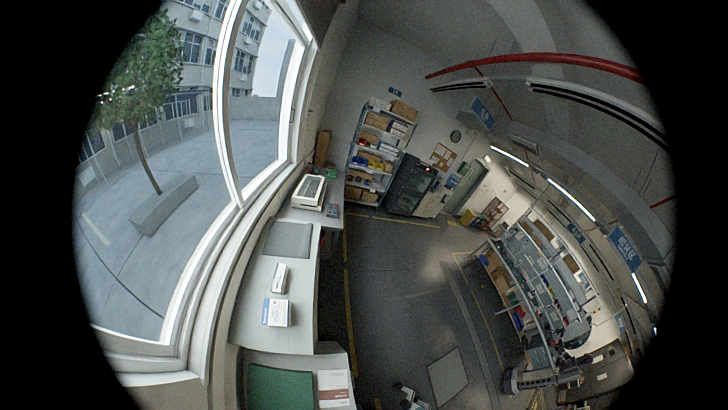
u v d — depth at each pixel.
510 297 1.813
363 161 2.210
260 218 0.590
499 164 2.854
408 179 2.249
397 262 1.916
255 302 0.375
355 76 1.294
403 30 0.667
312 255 0.687
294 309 0.442
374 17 0.501
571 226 0.925
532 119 0.881
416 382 0.685
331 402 0.219
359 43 0.891
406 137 2.173
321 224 0.970
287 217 0.882
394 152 2.008
